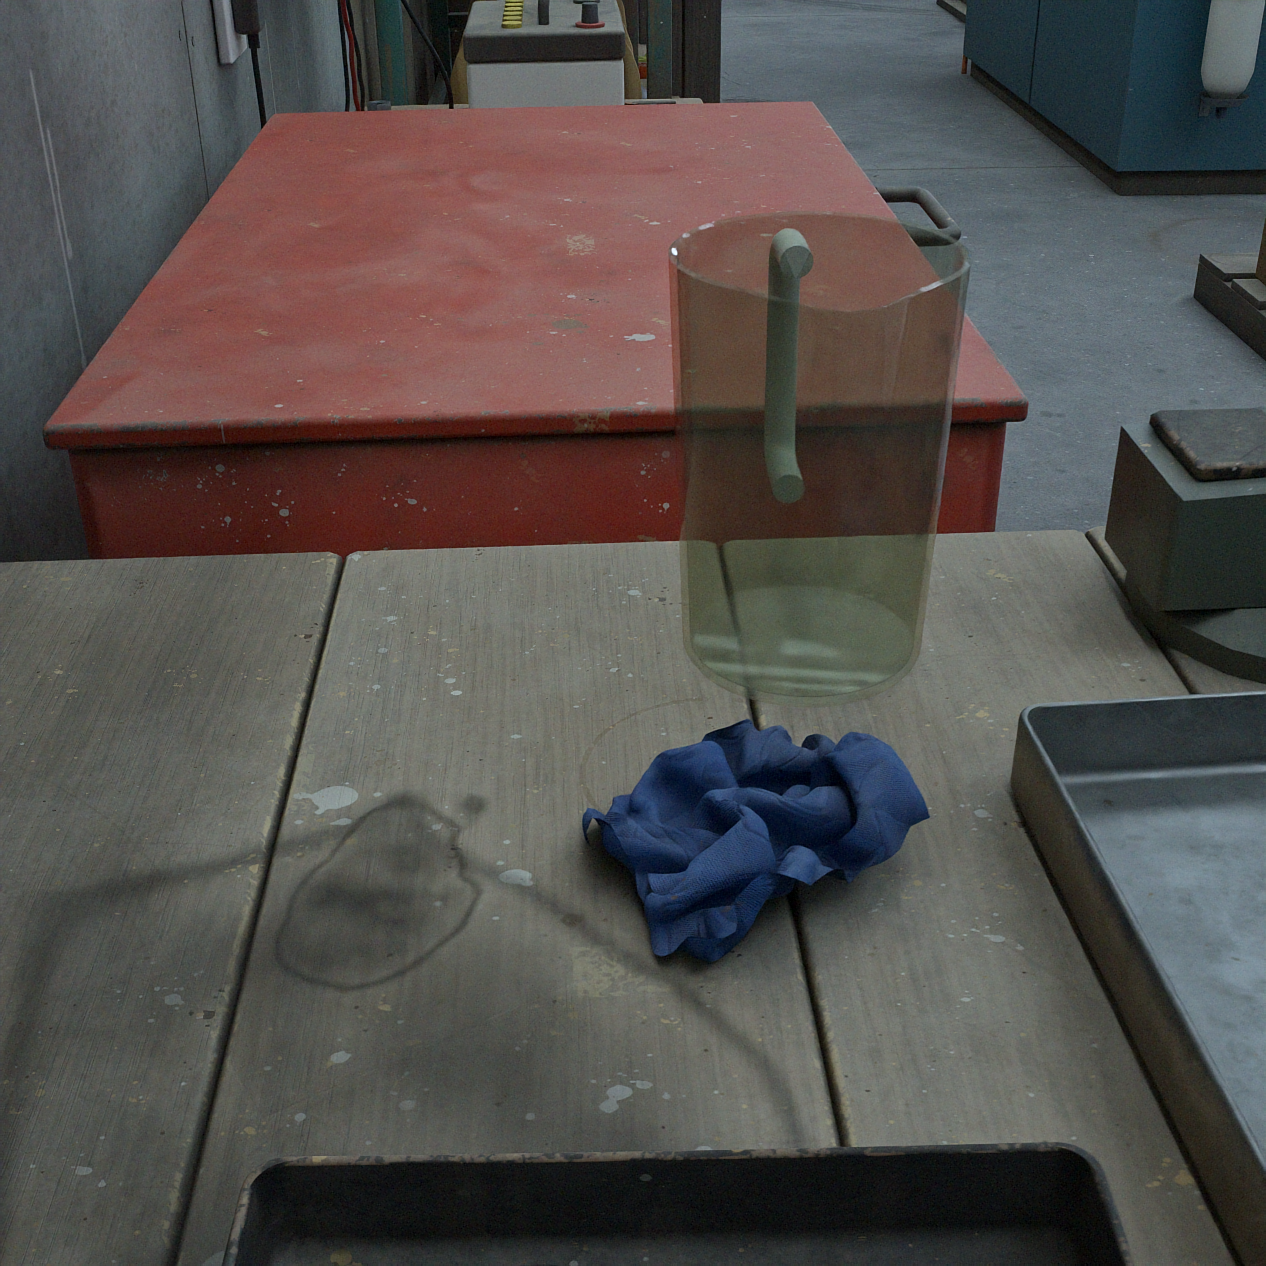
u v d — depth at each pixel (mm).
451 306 956
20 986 490
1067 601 702
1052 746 570
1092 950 492
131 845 553
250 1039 472
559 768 594
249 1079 457
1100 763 576
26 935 511
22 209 915
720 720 622
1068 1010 478
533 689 643
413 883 535
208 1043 469
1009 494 2879
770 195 1177
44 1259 401
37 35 947
